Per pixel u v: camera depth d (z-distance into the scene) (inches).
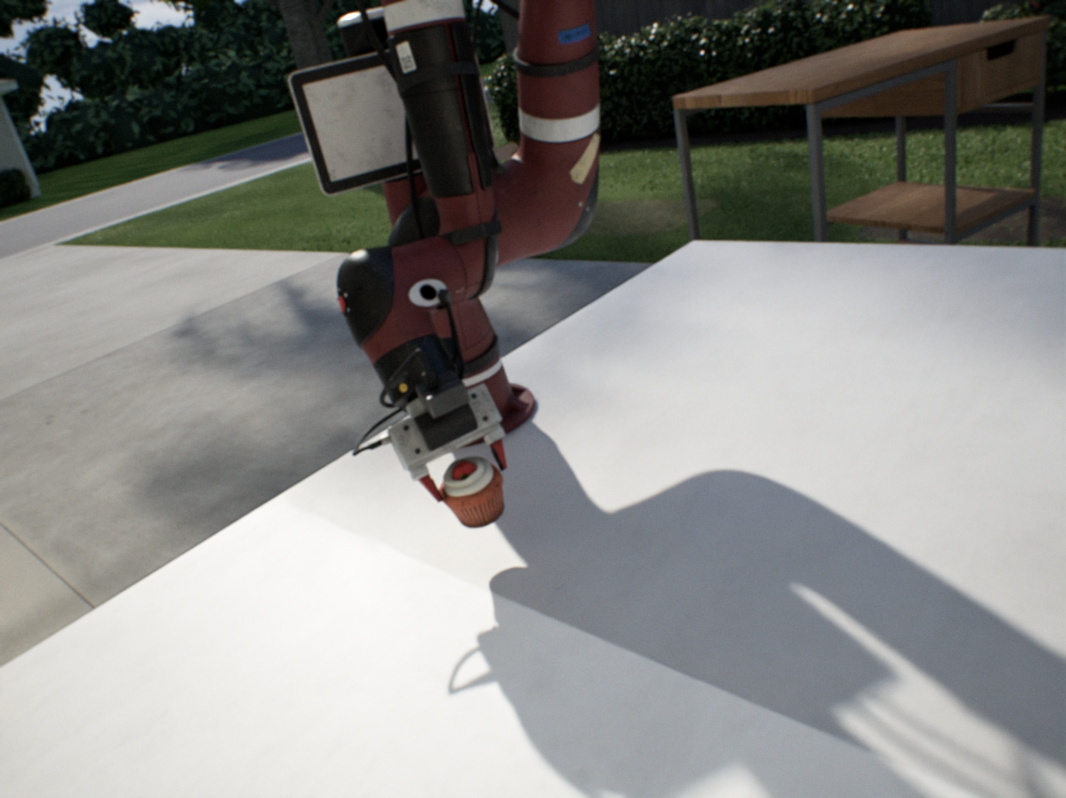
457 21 33.99
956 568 29.80
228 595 38.51
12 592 98.30
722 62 267.32
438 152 35.49
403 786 26.24
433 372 31.63
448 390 31.43
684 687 27.55
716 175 225.05
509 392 49.67
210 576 40.39
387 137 42.57
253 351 168.16
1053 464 34.08
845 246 65.31
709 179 222.20
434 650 31.96
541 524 38.42
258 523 44.31
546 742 26.67
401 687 30.45
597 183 43.50
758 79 87.91
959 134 211.74
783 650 28.08
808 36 246.57
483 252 37.21
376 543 39.96
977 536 31.11
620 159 277.91
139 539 103.98
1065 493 32.21
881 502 34.36
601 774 25.08
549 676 29.37
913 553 31.06
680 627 30.22
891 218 98.34
